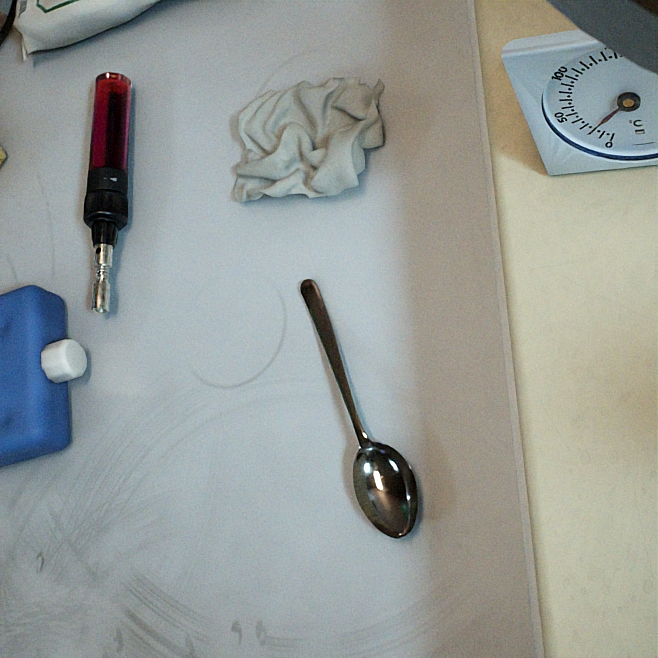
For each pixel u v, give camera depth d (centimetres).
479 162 51.1
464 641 45.6
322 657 48.2
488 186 50.5
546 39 35.1
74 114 64.0
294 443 51.7
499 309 48.7
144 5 61.7
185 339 56.1
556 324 39.0
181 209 58.5
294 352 53.0
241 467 52.6
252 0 60.1
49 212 62.8
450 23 53.9
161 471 54.7
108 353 58.2
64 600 55.3
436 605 46.5
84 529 55.9
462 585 46.3
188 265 57.3
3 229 64.2
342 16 57.0
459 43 53.3
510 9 43.3
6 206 64.6
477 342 48.8
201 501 53.2
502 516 46.2
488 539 46.3
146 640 52.5
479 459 47.4
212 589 51.6
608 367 37.8
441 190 51.7
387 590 47.7
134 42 63.3
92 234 58.3
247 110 56.7
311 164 53.7
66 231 61.9
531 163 41.1
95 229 58.3
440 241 51.0
